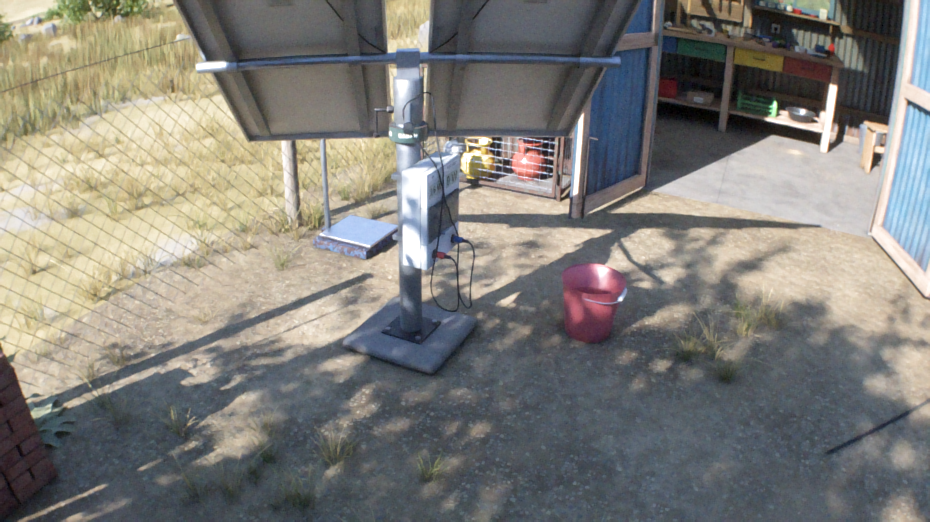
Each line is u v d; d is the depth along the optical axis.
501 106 2.761
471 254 3.455
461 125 2.935
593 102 3.613
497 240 3.612
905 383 2.352
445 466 2.035
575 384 2.467
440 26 2.156
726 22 6.055
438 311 2.855
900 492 1.799
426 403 2.364
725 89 5.687
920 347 2.589
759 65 5.436
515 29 2.183
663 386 2.442
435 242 2.430
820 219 3.984
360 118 2.705
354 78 2.375
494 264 3.356
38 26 48.596
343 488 1.968
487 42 2.264
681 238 3.670
